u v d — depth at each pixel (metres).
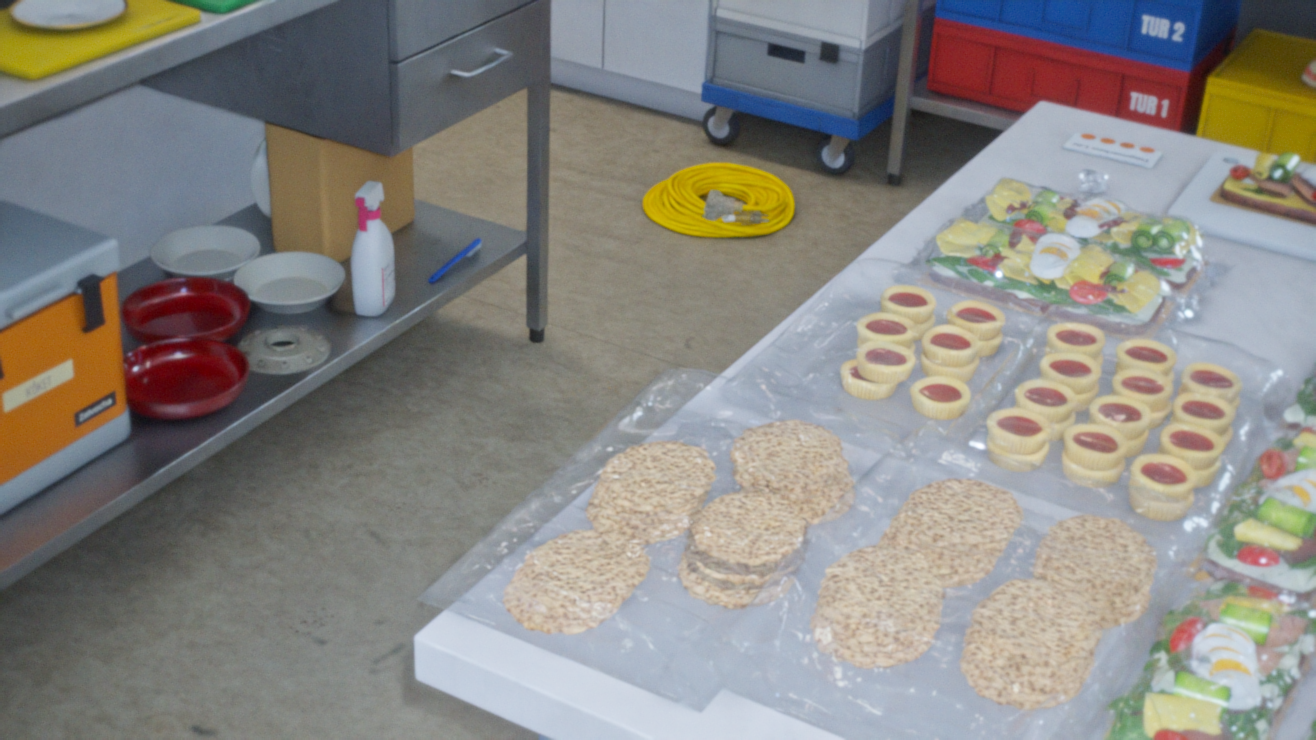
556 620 1.307
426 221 3.535
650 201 4.162
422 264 3.372
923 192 4.296
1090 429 1.523
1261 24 4.289
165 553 2.922
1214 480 1.521
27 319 2.540
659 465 1.449
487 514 3.055
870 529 1.439
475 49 3.083
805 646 1.306
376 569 2.908
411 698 2.637
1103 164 2.110
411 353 3.525
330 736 2.558
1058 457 1.544
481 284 3.791
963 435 1.569
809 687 1.266
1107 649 1.316
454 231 3.501
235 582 2.862
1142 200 2.024
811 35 4.199
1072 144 2.150
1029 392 1.578
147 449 2.784
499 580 1.360
